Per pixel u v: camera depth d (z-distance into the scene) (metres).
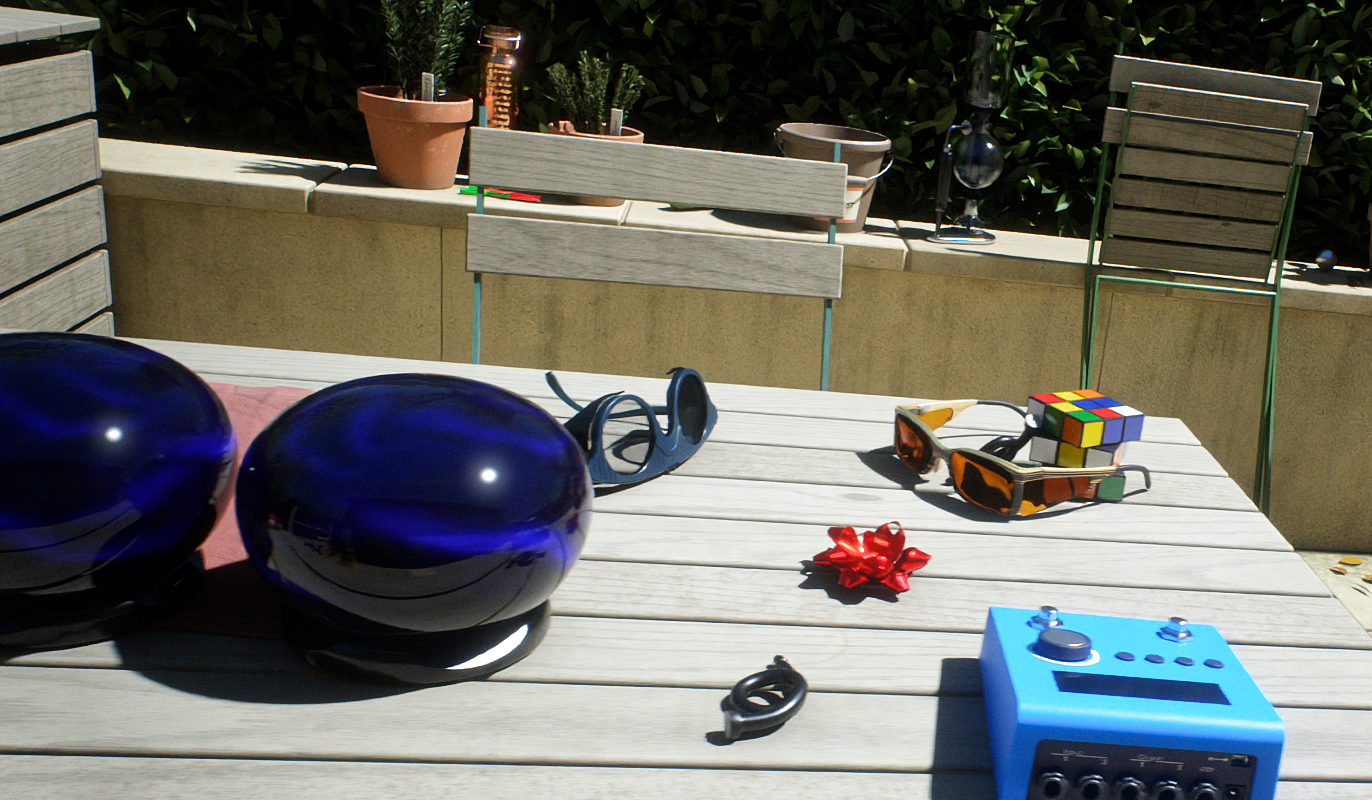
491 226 1.469
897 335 2.625
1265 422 2.665
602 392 1.023
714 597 0.738
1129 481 0.996
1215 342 2.740
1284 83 2.547
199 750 0.554
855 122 2.861
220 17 2.744
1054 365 2.699
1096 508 0.937
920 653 0.710
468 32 2.705
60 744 0.544
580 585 0.730
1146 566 0.856
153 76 2.622
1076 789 0.587
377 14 2.741
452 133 2.422
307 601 0.588
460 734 0.587
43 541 0.572
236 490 0.601
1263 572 0.872
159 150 2.449
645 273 1.516
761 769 0.600
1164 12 2.935
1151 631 0.691
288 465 0.580
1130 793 0.595
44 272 2.137
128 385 0.605
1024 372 2.694
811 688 0.666
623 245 1.506
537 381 1.026
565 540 0.627
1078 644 0.636
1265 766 0.594
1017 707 0.578
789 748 0.611
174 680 0.596
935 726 0.645
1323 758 0.666
